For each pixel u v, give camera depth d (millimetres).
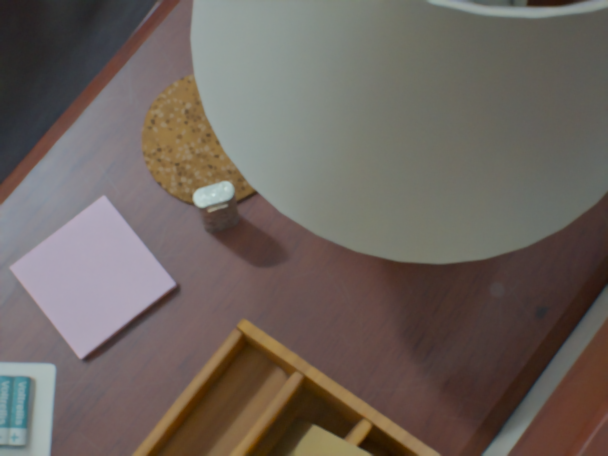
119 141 747
